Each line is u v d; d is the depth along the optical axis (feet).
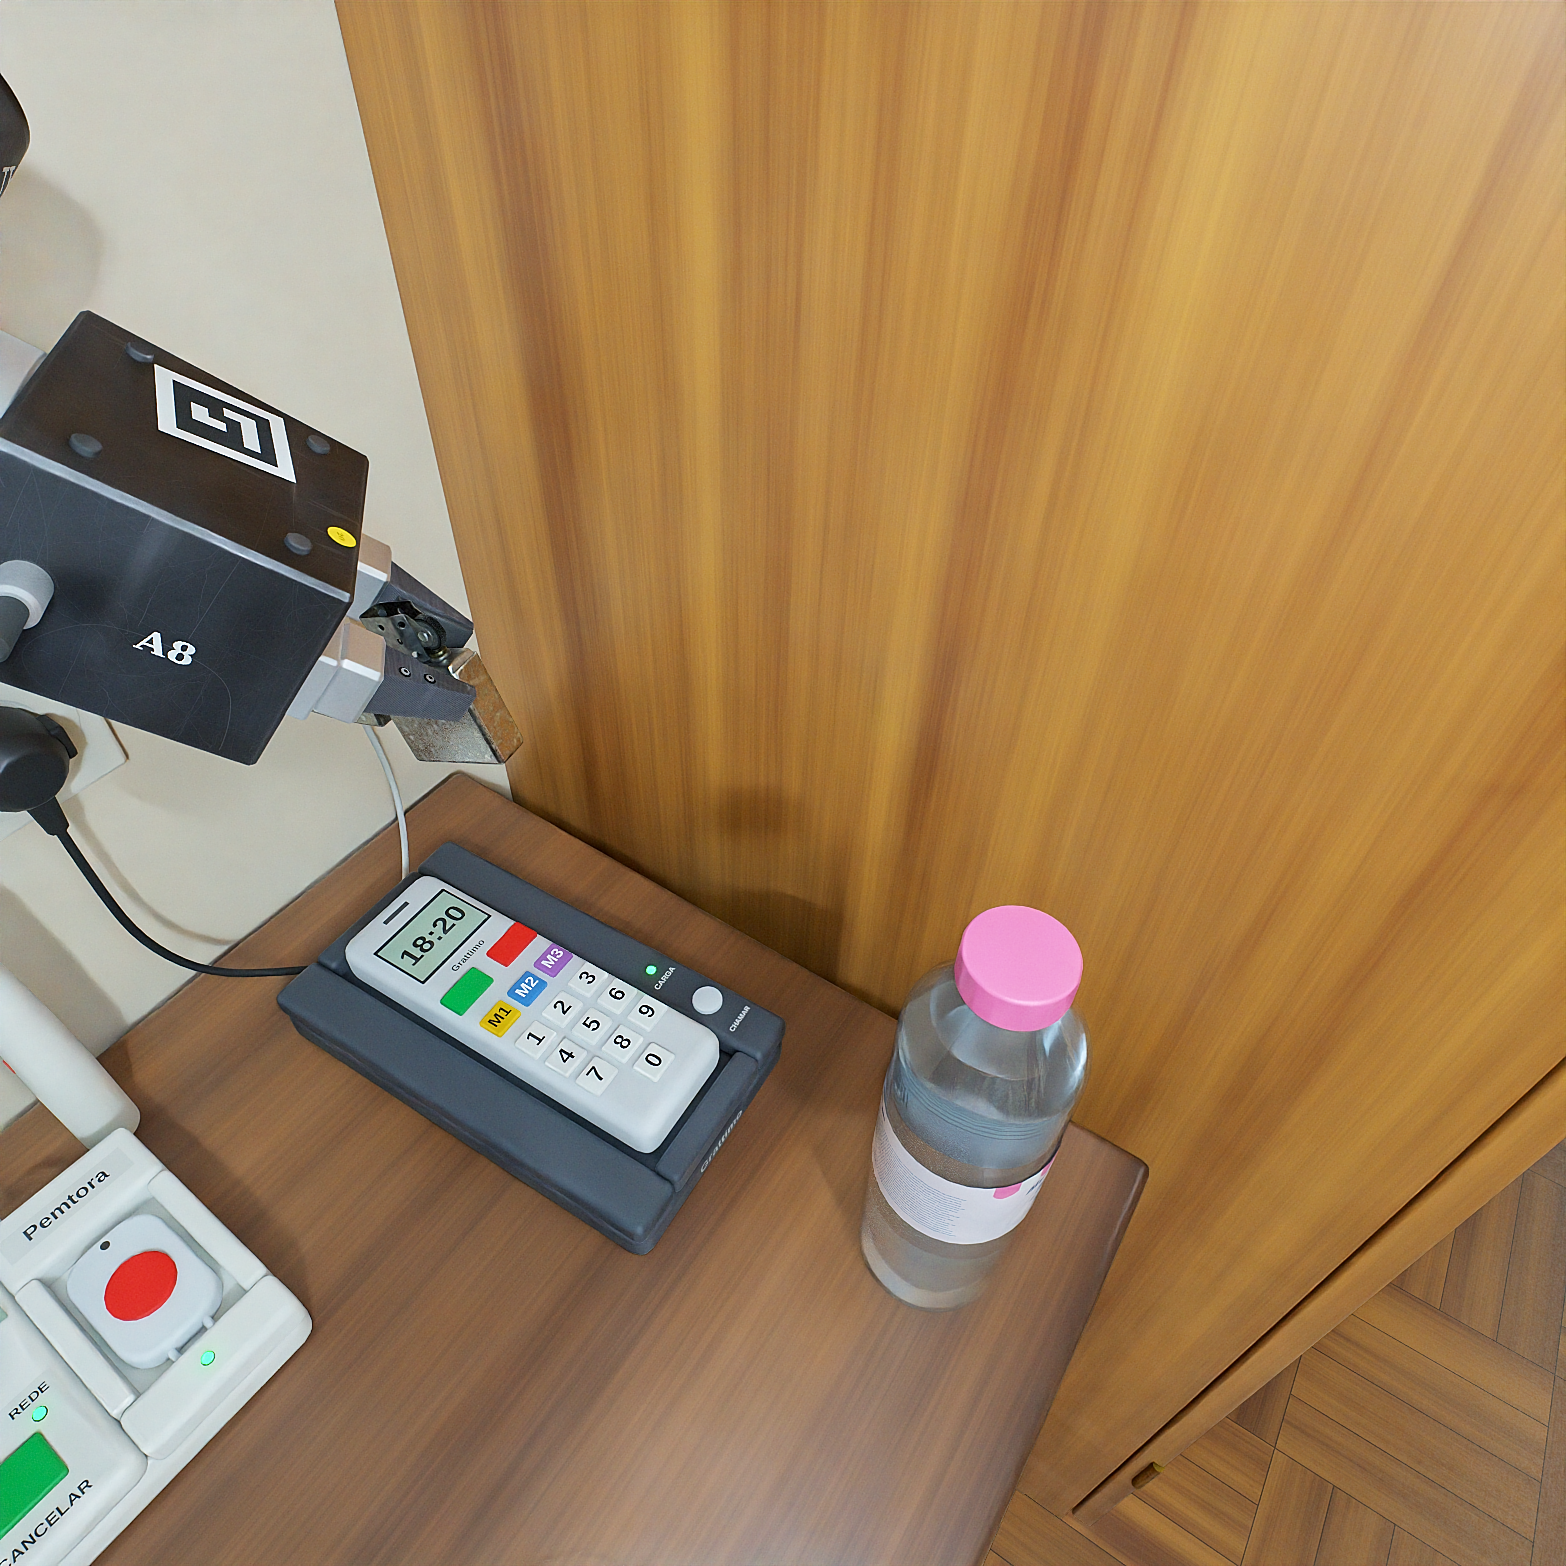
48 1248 1.312
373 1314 1.374
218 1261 1.314
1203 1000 1.489
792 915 1.970
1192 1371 2.143
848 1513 1.236
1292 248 0.891
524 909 1.711
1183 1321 2.045
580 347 1.421
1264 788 1.225
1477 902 1.156
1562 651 0.957
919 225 1.061
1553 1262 3.976
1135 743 1.291
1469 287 0.837
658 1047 1.475
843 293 1.153
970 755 1.462
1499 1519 3.385
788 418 1.296
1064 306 1.027
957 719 1.436
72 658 0.787
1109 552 1.158
